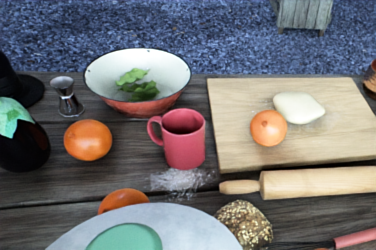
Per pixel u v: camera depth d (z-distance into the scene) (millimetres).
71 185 637
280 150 771
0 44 2076
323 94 959
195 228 461
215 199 672
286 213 679
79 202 625
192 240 443
